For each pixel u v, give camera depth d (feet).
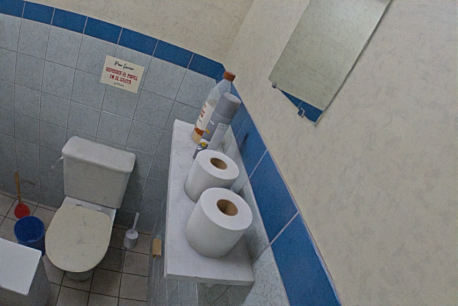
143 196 5.608
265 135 1.970
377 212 0.878
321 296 0.966
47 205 5.294
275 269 1.329
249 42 3.102
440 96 0.719
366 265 0.841
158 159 5.078
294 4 2.126
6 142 4.100
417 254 0.665
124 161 4.480
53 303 3.611
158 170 5.242
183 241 1.479
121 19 3.397
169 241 1.429
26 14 2.877
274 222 1.488
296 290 1.119
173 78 4.146
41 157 4.504
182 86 4.261
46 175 4.788
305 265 1.128
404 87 0.887
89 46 3.511
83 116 4.208
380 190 0.895
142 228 6.268
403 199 0.786
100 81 3.894
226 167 1.850
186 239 1.493
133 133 4.625
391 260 0.750
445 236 0.593
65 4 3.015
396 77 0.935
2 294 2.451
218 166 1.927
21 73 3.428
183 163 2.176
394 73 0.949
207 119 2.412
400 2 0.949
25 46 3.184
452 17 0.671
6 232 4.089
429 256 0.621
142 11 3.396
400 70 0.919
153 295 4.176
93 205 4.692
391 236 0.785
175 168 2.062
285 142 1.671
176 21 3.598
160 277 3.975
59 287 3.947
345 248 0.967
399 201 0.799
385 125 0.949
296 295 1.106
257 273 1.474
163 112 4.489
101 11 3.244
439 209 0.641
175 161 2.145
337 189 1.121
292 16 2.098
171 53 3.881
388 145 0.912
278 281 1.268
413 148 0.797
